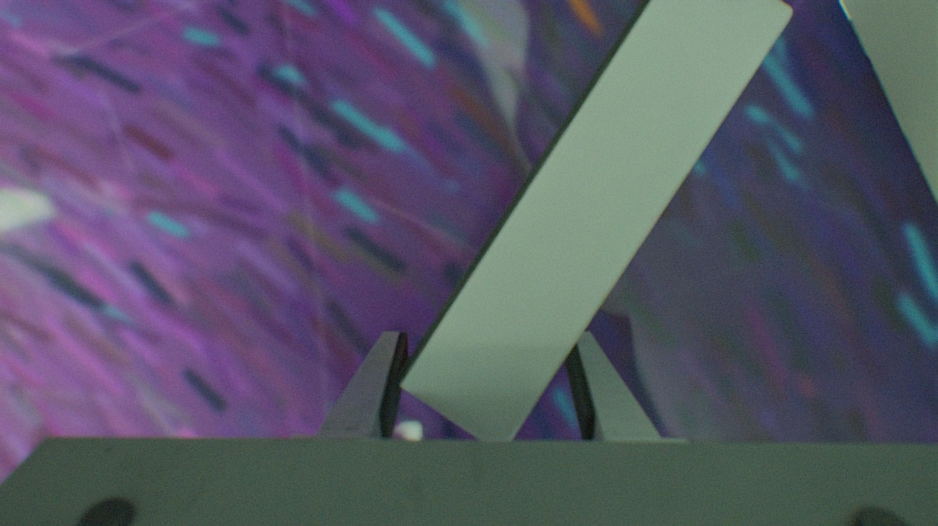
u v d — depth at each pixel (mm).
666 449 81
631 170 117
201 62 187
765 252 177
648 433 108
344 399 119
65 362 188
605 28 180
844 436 176
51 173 189
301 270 184
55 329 189
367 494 75
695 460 79
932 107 161
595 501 73
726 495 74
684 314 178
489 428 119
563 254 118
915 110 167
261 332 185
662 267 179
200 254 186
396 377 121
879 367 175
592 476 77
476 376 119
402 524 71
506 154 181
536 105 181
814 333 176
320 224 184
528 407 118
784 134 177
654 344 179
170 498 75
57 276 189
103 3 188
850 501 73
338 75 184
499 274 119
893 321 175
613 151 118
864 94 176
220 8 186
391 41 183
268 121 185
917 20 153
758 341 177
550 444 83
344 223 184
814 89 177
